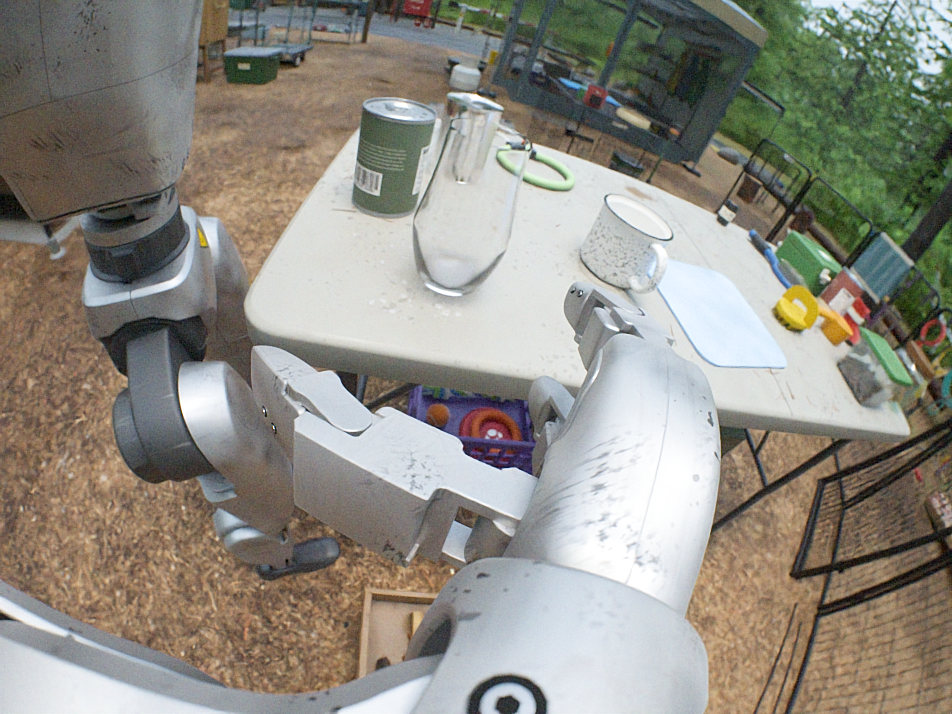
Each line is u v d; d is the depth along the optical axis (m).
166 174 0.182
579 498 0.064
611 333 0.133
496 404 1.198
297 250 0.335
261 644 0.625
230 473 0.284
